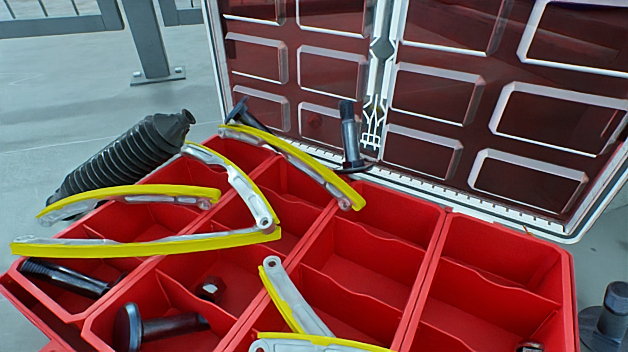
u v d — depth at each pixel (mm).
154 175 333
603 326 244
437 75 264
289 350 184
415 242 329
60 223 362
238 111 354
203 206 290
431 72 267
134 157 323
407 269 280
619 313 223
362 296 231
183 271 275
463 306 269
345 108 310
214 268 306
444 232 272
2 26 571
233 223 319
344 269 306
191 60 794
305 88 337
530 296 231
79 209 312
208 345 250
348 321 259
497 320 259
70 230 275
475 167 293
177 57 811
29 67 755
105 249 238
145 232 342
